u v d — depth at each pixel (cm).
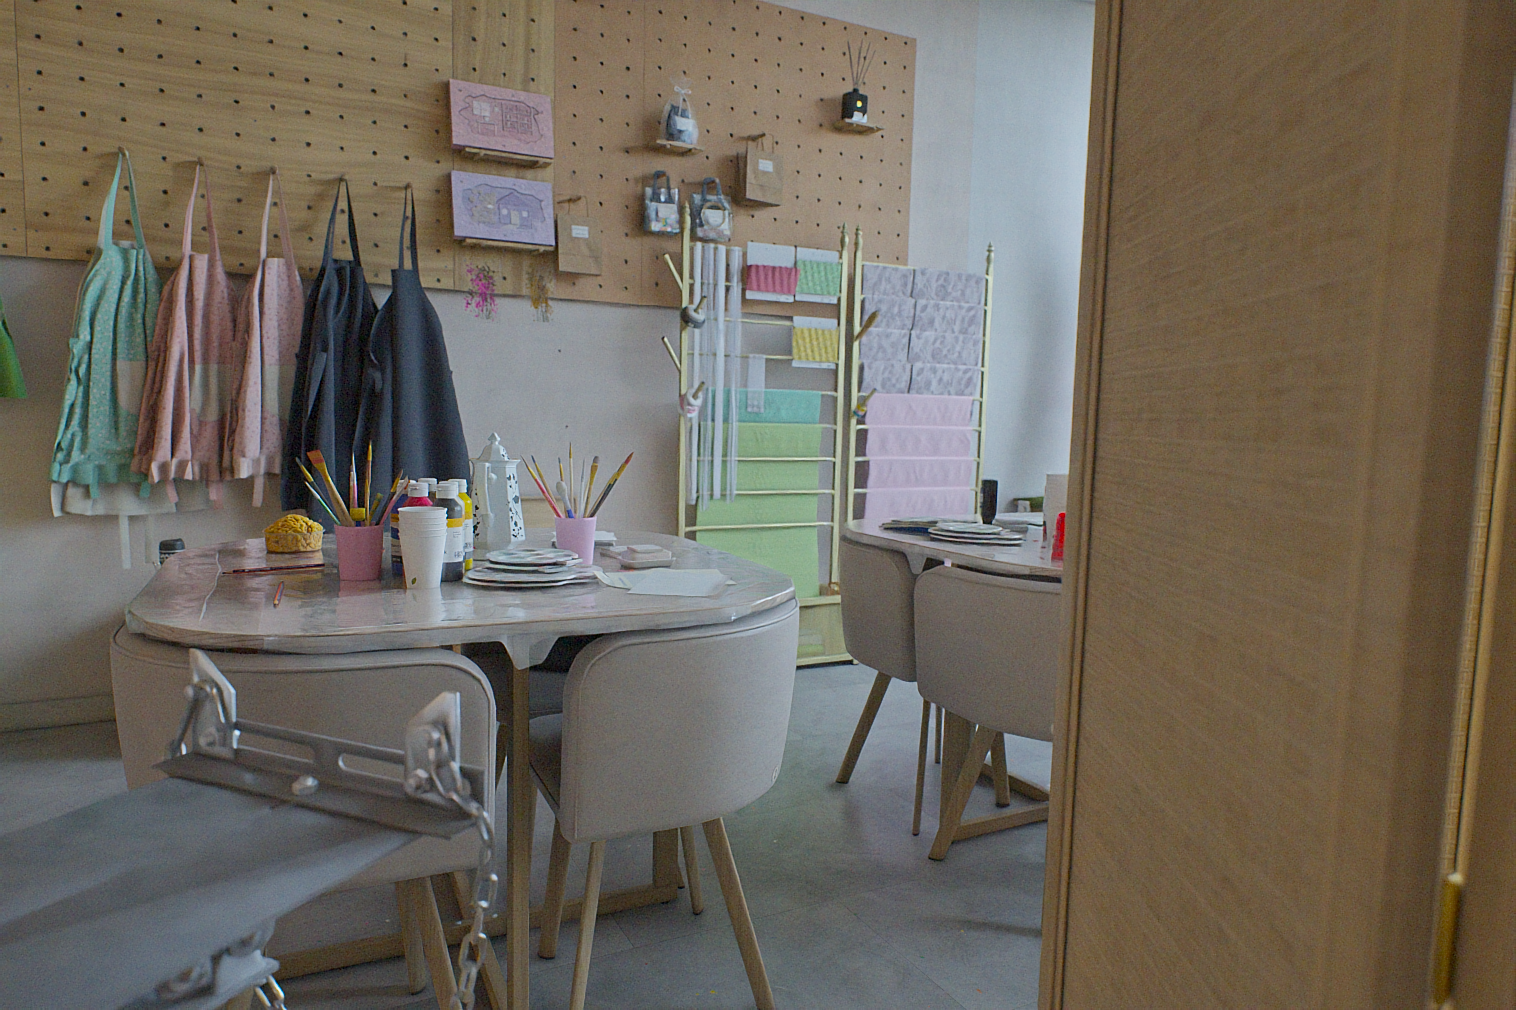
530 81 351.1
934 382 435.4
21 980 48.5
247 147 312.8
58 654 306.4
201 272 302.5
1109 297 72.2
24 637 301.9
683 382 378.8
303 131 319.6
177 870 60.3
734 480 395.5
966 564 230.7
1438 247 34.5
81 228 295.0
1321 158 43.7
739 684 150.1
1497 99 33.9
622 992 173.6
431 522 154.4
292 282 317.0
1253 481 49.2
